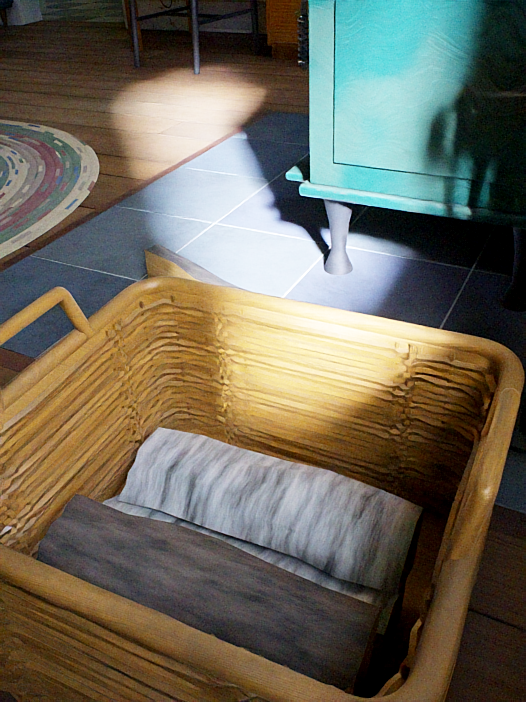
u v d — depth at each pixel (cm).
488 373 65.3
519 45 94.4
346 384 76.0
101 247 148.0
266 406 83.9
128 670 47.0
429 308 120.3
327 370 75.8
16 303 129.0
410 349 69.2
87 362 72.3
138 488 74.6
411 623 68.3
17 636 53.3
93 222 159.8
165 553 62.8
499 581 73.5
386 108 108.2
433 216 153.5
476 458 54.3
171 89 270.4
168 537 64.6
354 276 131.5
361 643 54.9
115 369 77.3
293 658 55.4
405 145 110.0
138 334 80.0
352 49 105.8
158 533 65.3
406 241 143.3
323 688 38.4
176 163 193.7
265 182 176.4
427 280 128.9
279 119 224.8
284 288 128.9
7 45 380.5
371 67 105.9
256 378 81.5
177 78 286.6
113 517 67.1
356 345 72.5
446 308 120.1
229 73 289.8
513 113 99.6
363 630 55.2
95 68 312.8
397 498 68.9
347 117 112.1
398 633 67.5
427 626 41.8
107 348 74.5
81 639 47.6
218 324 79.1
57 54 348.0
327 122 114.9
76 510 67.8
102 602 43.8
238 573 60.3
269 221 155.4
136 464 75.7
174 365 86.1
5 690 63.0
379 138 111.5
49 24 436.8
